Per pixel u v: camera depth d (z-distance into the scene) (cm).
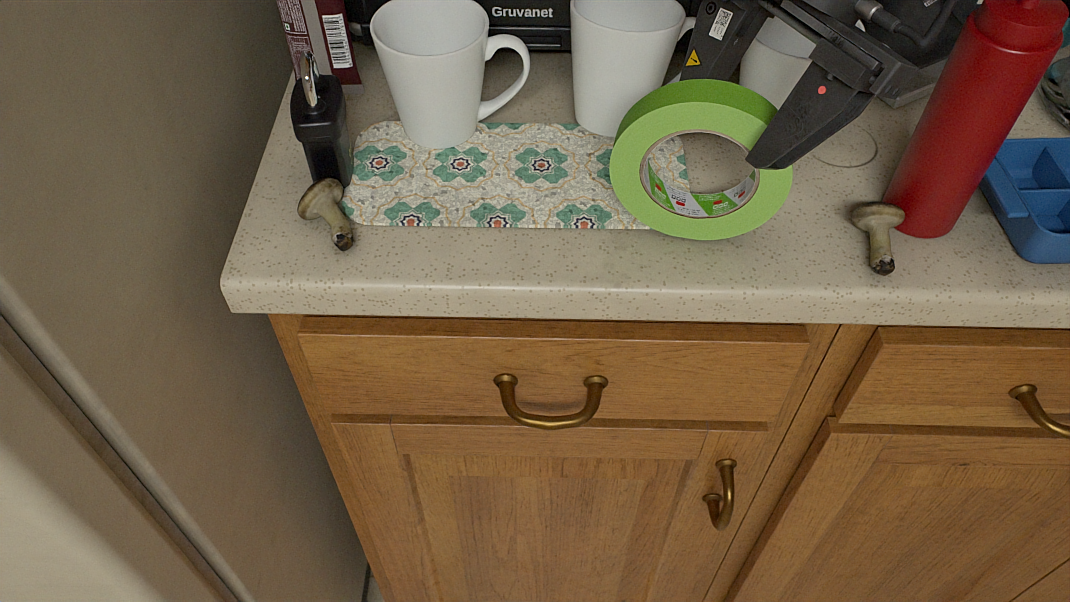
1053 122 69.3
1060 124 69.1
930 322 59.3
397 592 107.8
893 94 45.7
